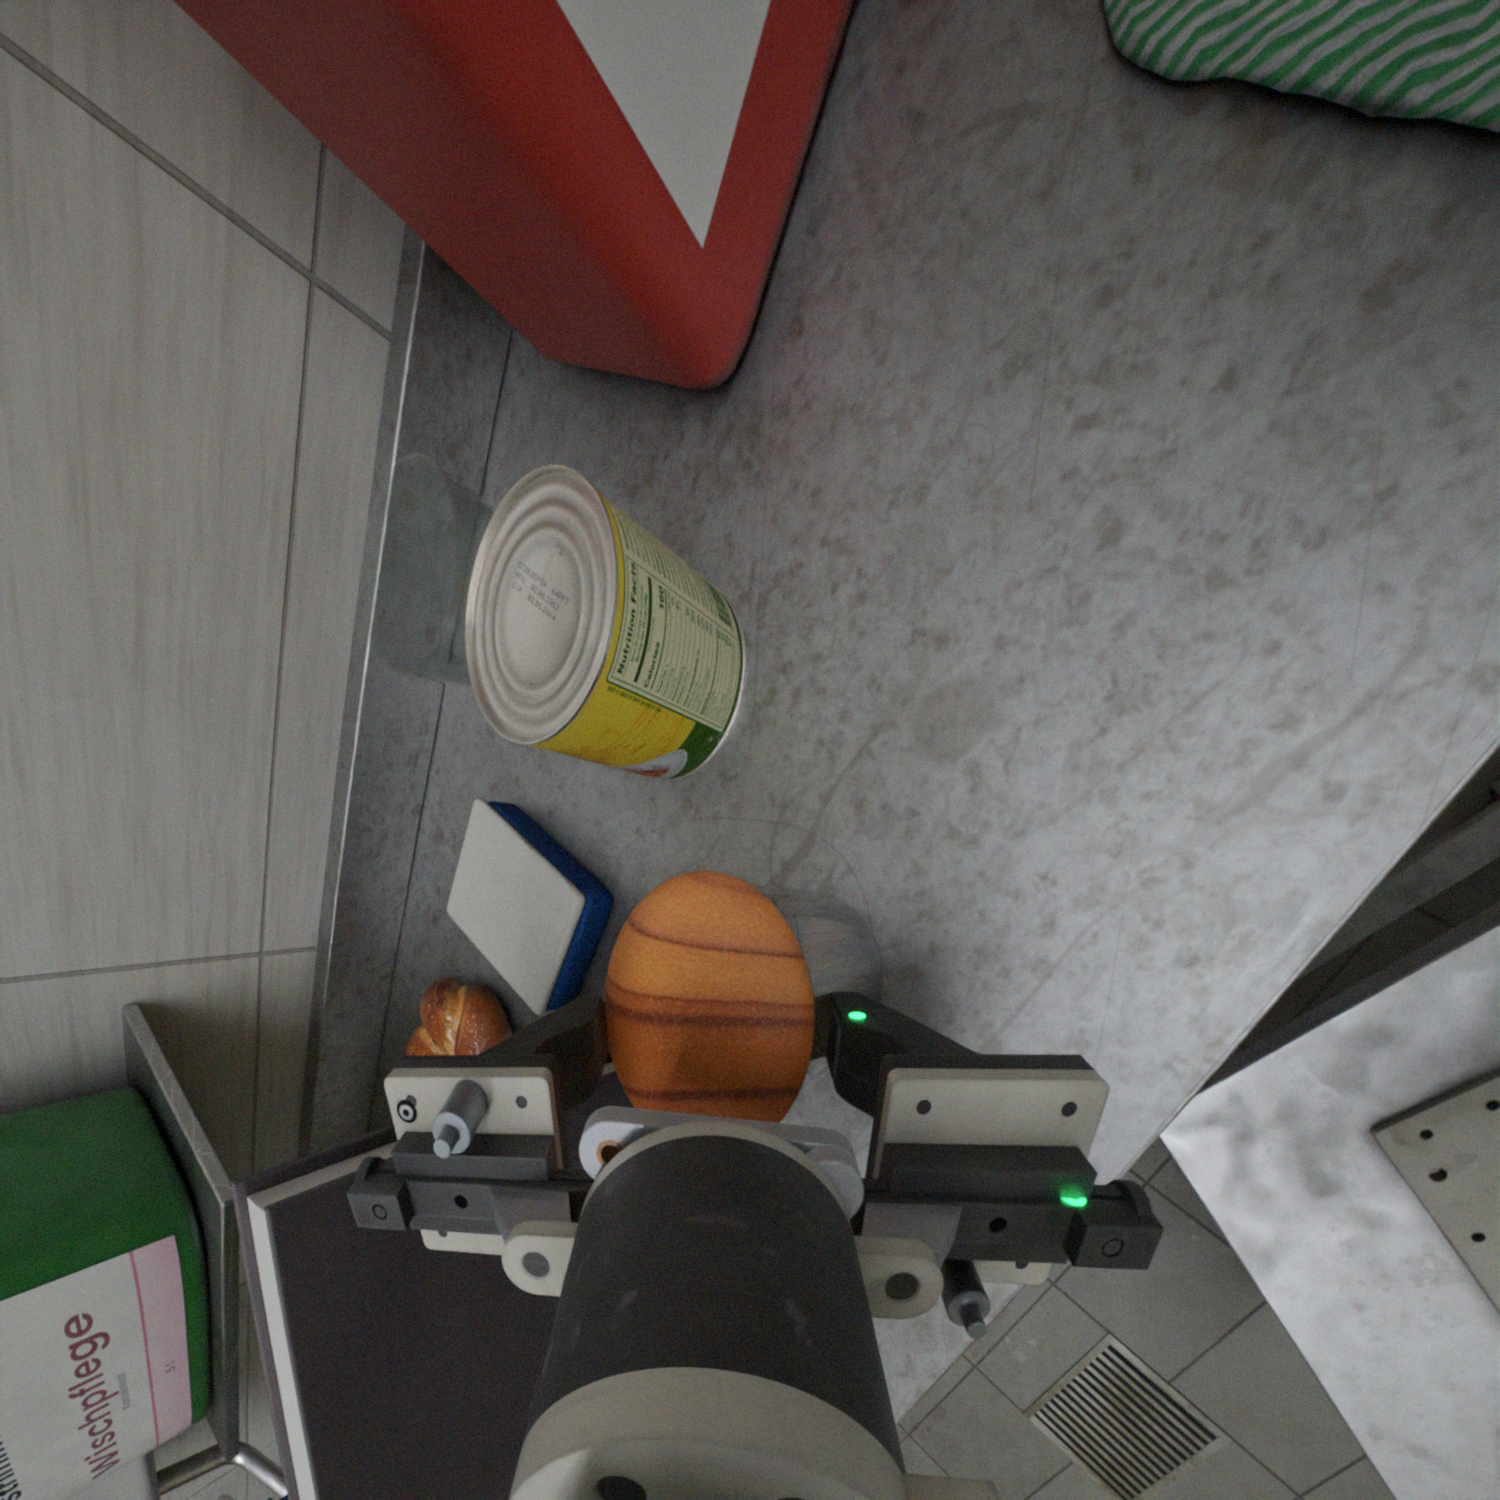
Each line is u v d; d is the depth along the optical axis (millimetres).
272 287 243
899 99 185
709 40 156
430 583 341
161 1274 300
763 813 268
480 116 145
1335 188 135
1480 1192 382
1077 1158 115
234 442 261
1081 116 160
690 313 201
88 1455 320
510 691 224
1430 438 135
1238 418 154
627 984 197
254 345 248
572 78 142
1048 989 212
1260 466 154
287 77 160
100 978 338
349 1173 174
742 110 173
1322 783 158
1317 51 128
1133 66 152
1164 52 144
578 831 337
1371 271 135
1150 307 160
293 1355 164
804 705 247
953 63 175
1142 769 183
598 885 323
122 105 191
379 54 138
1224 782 171
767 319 225
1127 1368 914
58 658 256
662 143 162
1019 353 181
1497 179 121
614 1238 93
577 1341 82
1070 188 165
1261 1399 813
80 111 186
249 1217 173
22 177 184
